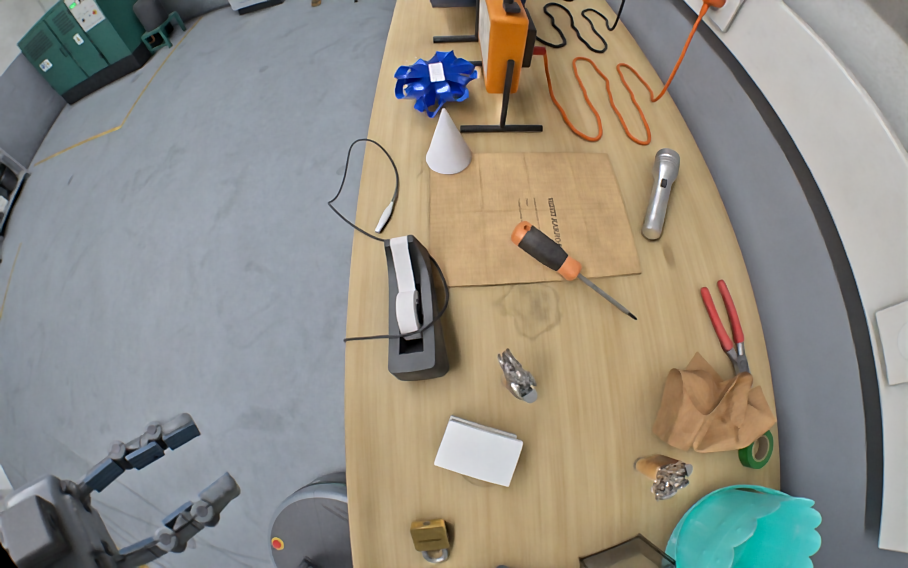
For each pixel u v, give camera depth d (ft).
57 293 3.760
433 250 1.376
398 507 0.925
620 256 1.374
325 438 3.377
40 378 2.788
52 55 4.922
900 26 0.325
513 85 1.449
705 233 1.451
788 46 0.827
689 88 1.722
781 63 0.892
